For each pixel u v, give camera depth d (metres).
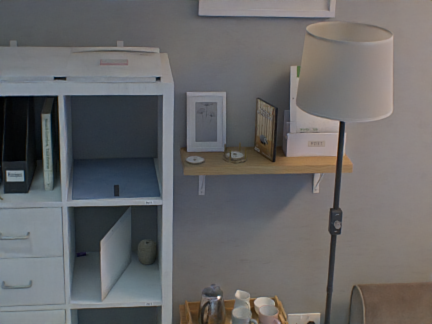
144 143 3.140
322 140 3.100
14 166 2.765
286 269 3.385
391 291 3.292
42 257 2.800
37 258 2.797
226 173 3.004
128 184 2.887
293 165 3.028
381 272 3.444
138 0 2.968
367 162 3.279
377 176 3.304
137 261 3.168
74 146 3.110
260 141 3.102
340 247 3.384
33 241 2.776
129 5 2.970
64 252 2.804
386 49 2.657
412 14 3.110
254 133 3.182
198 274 3.343
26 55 2.810
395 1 3.086
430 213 3.386
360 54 2.612
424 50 3.161
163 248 2.841
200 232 3.285
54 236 2.779
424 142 3.282
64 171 2.714
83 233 3.225
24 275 2.810
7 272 2.799
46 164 2.795
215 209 3.262
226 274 3.358
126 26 2.992
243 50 3.074
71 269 2.962
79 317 3.338
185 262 3.319
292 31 3.074
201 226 3.278
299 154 3.107
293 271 3.392
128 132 3.119
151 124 3.120
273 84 3.130
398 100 3.212
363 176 3.296
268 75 3.116
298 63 3.116
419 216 3.384
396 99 3.210
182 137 3.151
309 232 3.345
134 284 3.007
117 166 3.038
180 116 3.124
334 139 3.105
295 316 3.450
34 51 2.858
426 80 3.201
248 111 3.151
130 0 2.965
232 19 3.032
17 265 2.796
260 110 3.073
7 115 2.853
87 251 3.197
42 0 2.927
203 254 3.318
